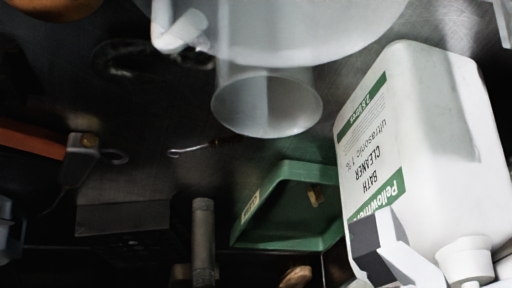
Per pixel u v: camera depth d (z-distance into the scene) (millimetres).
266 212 687
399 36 427
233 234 690
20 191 540
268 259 871
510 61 485
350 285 817
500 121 510
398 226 157
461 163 393
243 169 580
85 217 584
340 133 490
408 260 138
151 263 690
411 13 405
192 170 563
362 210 438
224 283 967
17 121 432
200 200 619
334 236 763
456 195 376
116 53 369
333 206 708
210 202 626
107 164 523
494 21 431
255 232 735
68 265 758
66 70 395
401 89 402
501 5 319
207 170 568
